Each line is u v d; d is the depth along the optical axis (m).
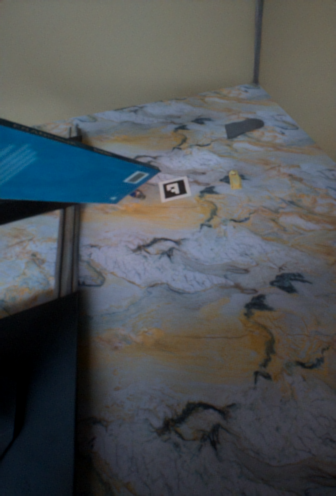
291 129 0.702
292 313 0.384
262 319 0.379
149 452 0.286
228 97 0.820
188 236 0.474
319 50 0.450
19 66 0.523
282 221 0.497
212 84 0.815
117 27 0.514
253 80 0.875
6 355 0.325
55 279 0.395
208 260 0.442
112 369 0.338
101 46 0.544
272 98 0.816
